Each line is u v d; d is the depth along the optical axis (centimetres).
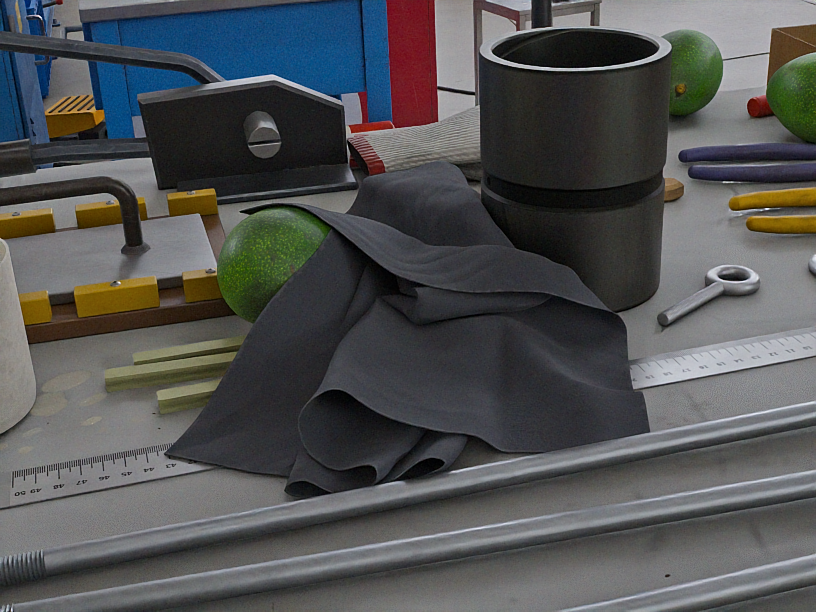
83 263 71.7
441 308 62.2
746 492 48.9
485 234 65.8
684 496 48.6
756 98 98.6
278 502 51.7
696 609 43.4
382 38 167.0
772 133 95.2
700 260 73.2
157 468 54.4
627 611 42.7
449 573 46.8
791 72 90.2
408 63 306.9
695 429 53.2
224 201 85.6
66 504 52.3
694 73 95.0
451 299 62.3
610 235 64.7
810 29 333.1
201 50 162.2
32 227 77.9
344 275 64.4
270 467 53.8
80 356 65.1
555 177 63.3
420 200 71.3
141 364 62.7
